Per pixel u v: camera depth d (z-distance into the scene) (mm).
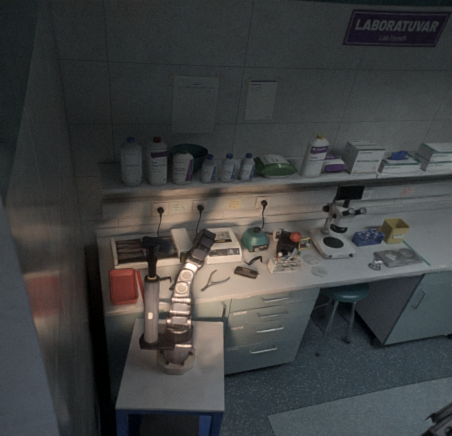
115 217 2233
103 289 1990
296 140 2304
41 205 521
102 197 2188
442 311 2790
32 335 388
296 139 2299
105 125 1948
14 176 352
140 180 1902
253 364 2557
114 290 1989
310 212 2681
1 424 459
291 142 2303
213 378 1730
